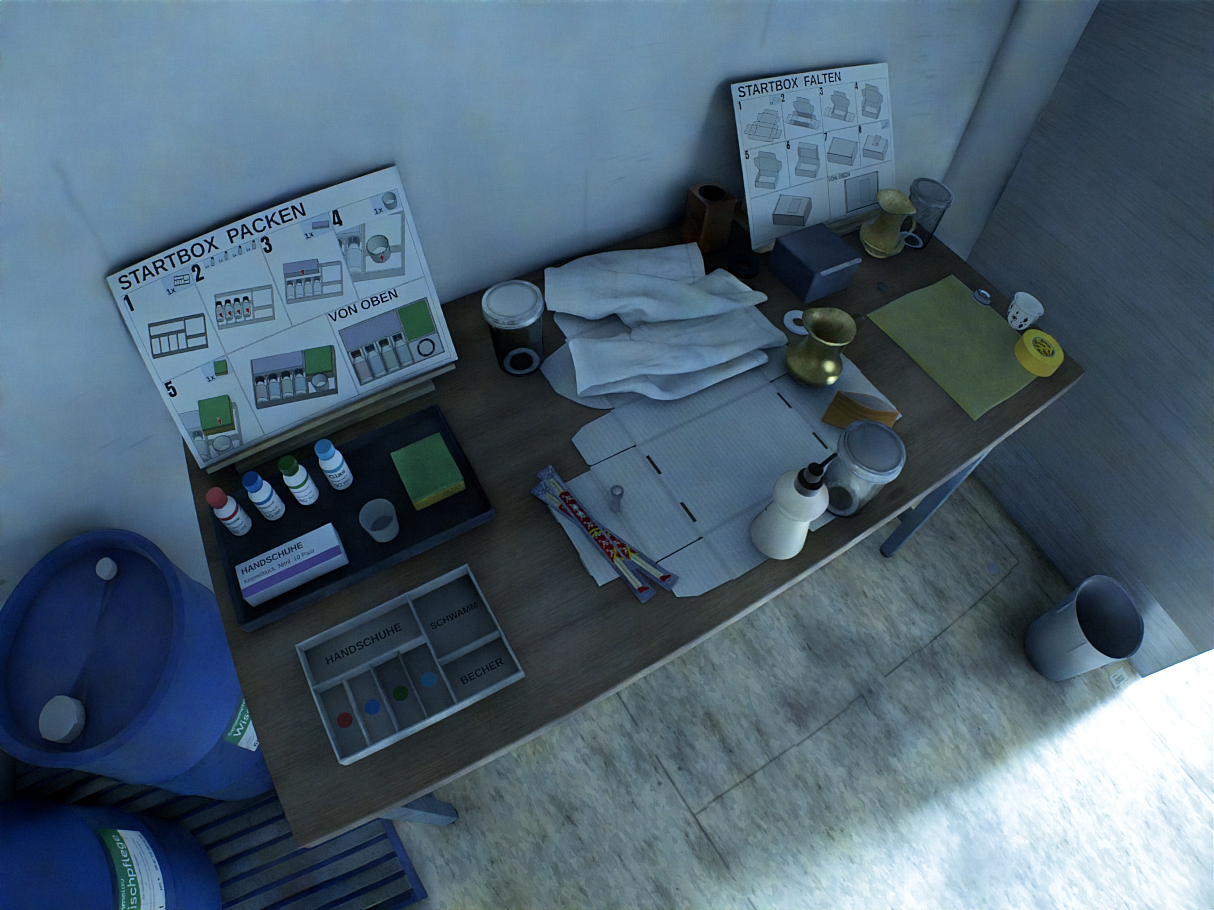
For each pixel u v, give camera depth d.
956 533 1.820
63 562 0.901
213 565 0.771
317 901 1.097
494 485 0.867
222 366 0.796
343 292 0.843
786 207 1.151
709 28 0.912
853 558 1.761
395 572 0.787
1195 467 1.229
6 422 0.730
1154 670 1.488
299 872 1.209
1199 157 0.987
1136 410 1.333
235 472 0.854
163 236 0.708
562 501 0.855
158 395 0.875
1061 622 1.454
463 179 0.911
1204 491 1.224
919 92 1.290
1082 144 1.194
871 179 1.227
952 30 1.174
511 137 0.898
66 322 0.697
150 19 0.518
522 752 1.430
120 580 0.905
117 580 0.905
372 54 0.693
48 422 0.777
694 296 1.045
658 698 1.521
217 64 0.595
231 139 0.673
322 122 0.726
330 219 0.796
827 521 0.856
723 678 1.556
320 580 0.769
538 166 0.965
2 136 0.510
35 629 0.836
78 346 0.732
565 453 0.902
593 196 1.072
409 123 0.795
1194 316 1.118
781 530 0.768
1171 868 1.249
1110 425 1.417
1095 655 1.353
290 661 0.710
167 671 0.802
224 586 0.756
